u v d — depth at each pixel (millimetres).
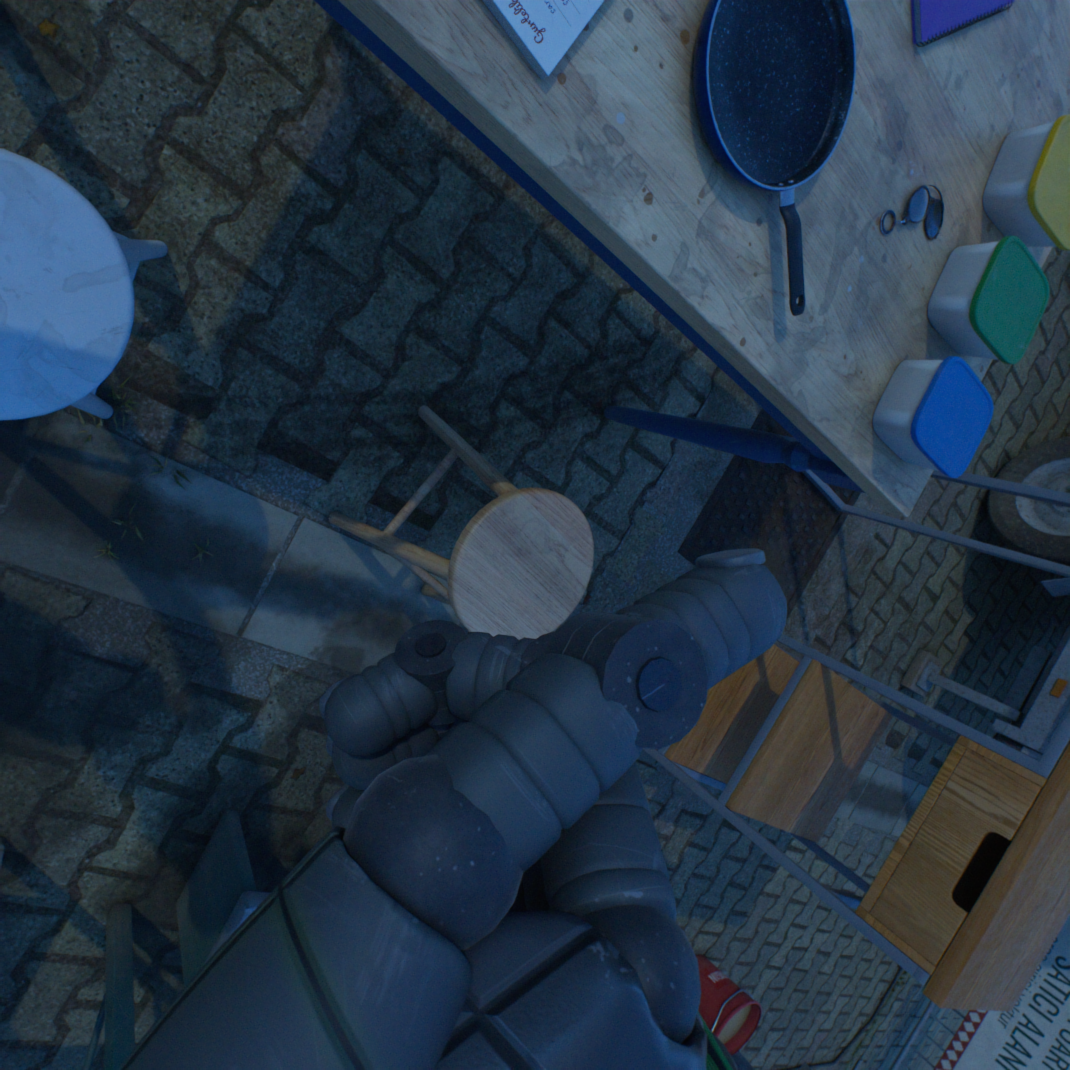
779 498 2117
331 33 1181
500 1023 67
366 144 1259
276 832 1570
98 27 1028
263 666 1450
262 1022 62
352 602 1509
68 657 1252
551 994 69
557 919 76
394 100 1261
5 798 1265
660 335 1711
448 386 1474
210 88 1119
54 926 1379
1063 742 1203
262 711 1471
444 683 118
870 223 838
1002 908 1168
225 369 1250
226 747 1455
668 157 670
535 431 1610
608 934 77
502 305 1480
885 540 2478
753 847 2630
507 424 1568
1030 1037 3448
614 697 82
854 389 911
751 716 1913
